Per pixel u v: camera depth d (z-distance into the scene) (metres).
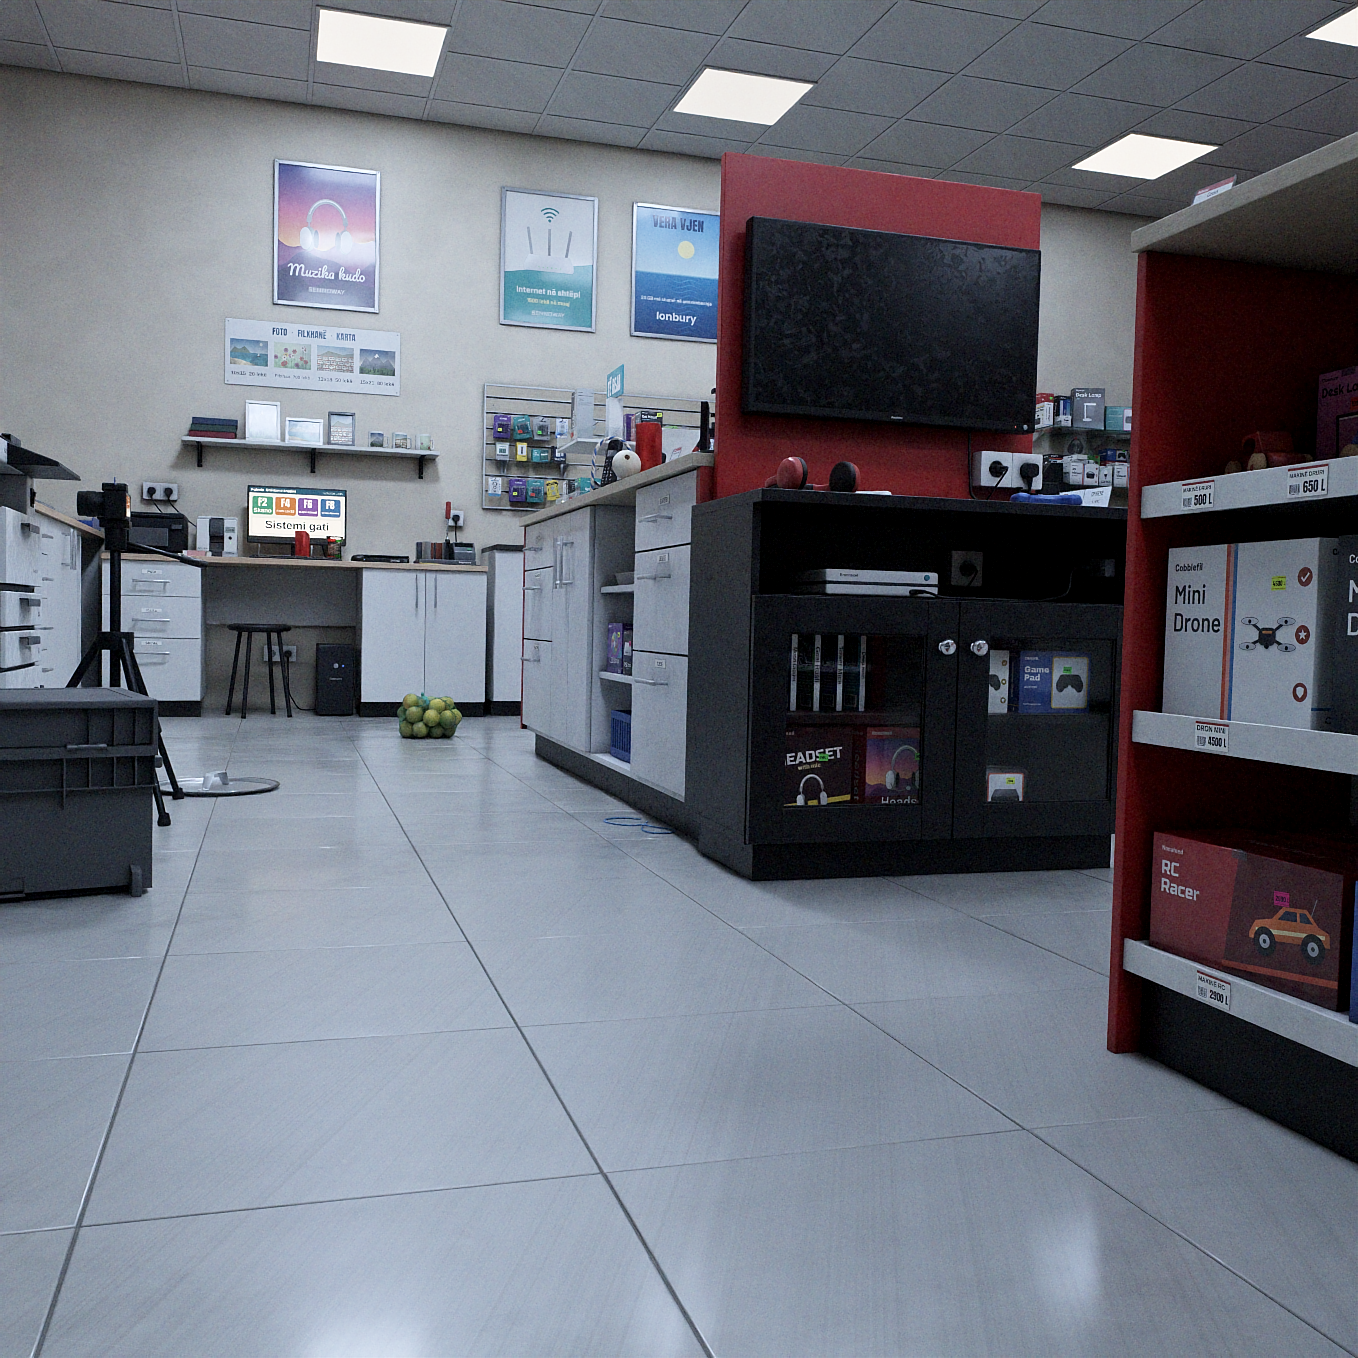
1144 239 1.552
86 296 6.650
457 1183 1.200
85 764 2.326
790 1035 1.653
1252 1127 1.380
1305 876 1.360
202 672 6.529
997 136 7.126
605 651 4.028
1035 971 1.994
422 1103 1.394
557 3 5.711
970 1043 1.638
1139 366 1.574
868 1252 1.085
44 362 6.609
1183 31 5.838
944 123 6.967
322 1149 1.268
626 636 3.792
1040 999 1.840
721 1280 1.033
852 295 2.918
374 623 6.553
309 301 6.958
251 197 6.854
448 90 6.684
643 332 7.497
